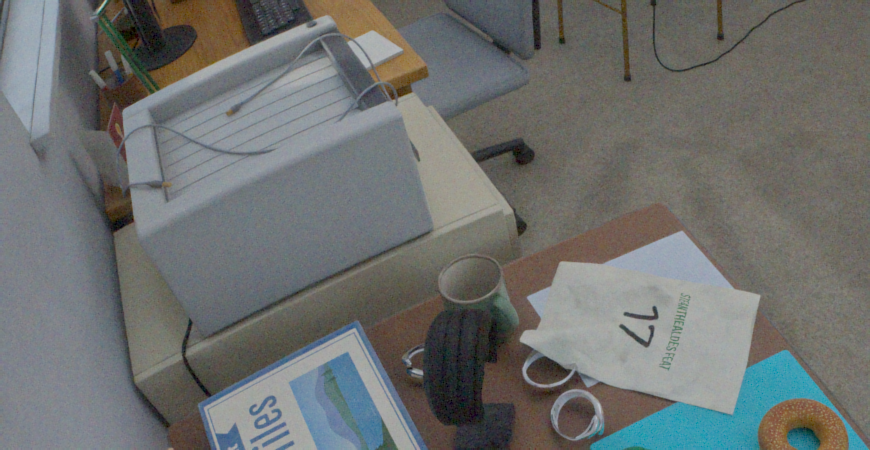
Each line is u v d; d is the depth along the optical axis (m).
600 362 0.957
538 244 2.057
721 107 2.305
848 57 2.428
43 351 0.761
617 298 1.003
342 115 0.962
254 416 0.919
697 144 2.217
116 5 1.708
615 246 1.067
